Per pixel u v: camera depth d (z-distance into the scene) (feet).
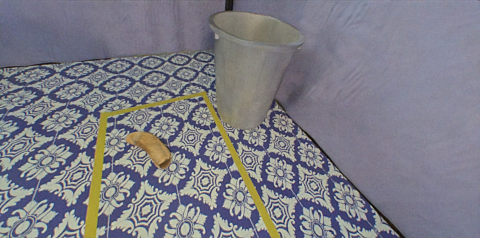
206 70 2.951
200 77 2.753
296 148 1.932
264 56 1.287
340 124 1.711
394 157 1.329
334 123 1.772
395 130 1.287
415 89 1.145
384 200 1.467
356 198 1.585
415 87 1.143
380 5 1.209
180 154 1.655
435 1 0.990
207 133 1.902
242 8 2.903
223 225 1.266
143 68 2.701
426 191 1.203
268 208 1.403
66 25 2.277
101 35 2.544
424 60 1.084
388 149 1.355
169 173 1.499
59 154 1.479
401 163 1.295
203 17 3.131
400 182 1.327
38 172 1.348
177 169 1.537
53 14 2.147
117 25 2.550
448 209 1.129
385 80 1.295
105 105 1.989
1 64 2.200
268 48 1.195
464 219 1.073
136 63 2.782
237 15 1.870
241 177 1.571
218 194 1.427
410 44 1.127
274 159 1.775
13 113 1.721
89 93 2.098
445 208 1.141
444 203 1.139
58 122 1.720
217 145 1.800
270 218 1.348
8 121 1.645
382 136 1.374
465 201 1.052
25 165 1.372
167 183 1.432
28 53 2.267
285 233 1.287
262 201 1.438
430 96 1.084
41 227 1.106
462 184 1.043
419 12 1.056
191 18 3.050
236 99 1.653
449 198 1.111
